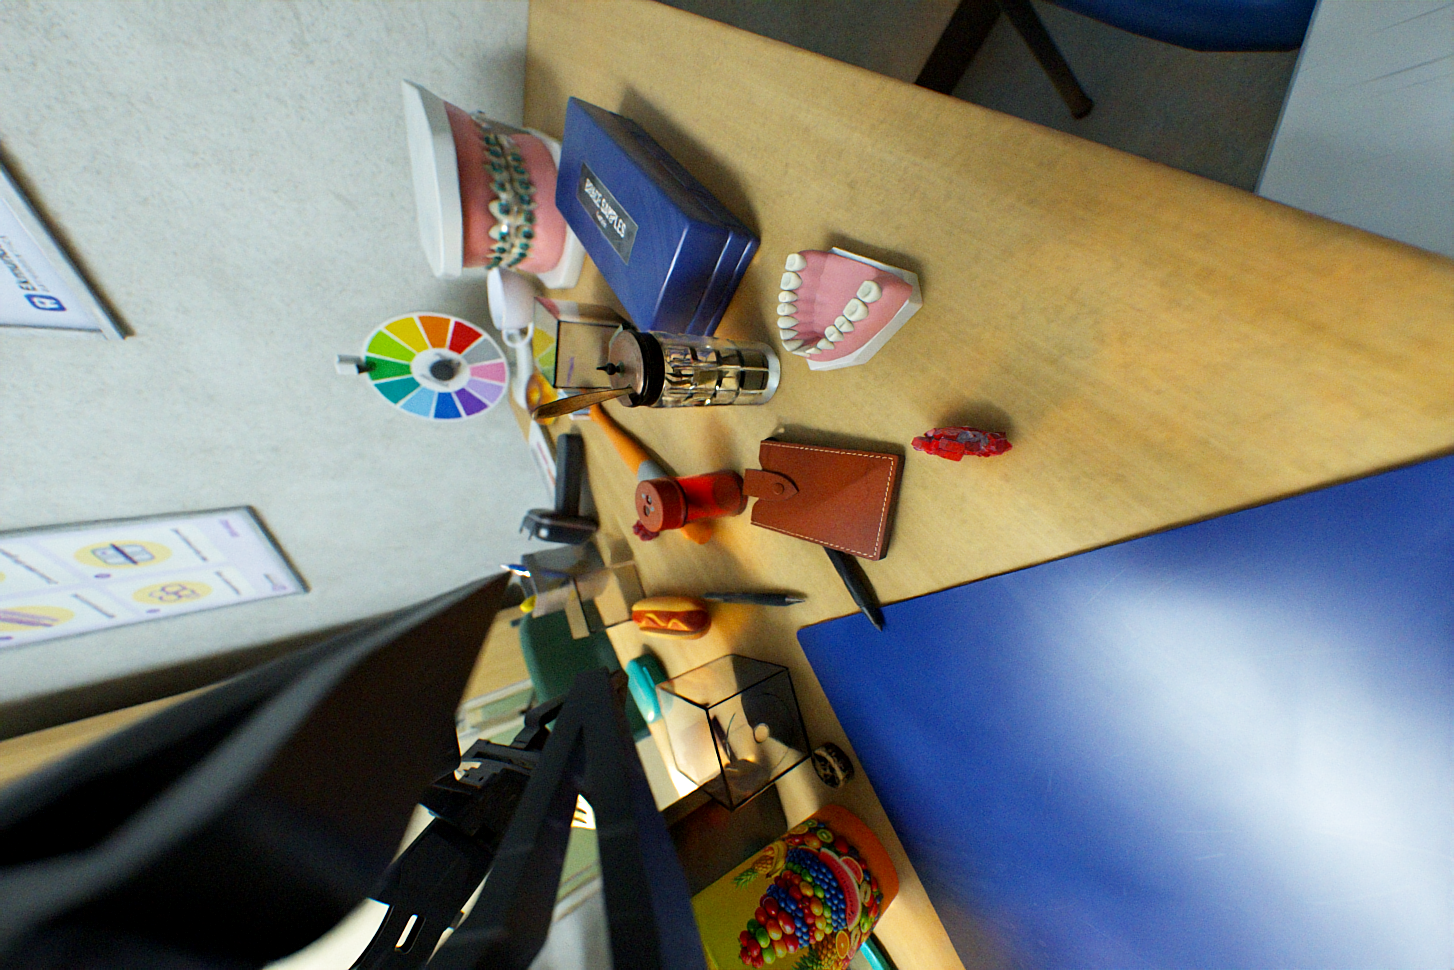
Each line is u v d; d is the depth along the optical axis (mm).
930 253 194
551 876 97
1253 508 130
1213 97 580
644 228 278
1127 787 167
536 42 504
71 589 870
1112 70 650
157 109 457
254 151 509
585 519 598
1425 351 106
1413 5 139
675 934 79
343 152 541
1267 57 542
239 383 702
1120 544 156
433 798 243
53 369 589
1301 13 255
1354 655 120
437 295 724
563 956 1710
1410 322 107
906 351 211
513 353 774
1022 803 200
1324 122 154
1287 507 125
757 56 253
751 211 278
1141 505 152
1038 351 169
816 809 328
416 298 714
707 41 283
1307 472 123
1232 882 148
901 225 203
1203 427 137
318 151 531
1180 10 289
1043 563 179
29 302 526
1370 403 113
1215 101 579
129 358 615
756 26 617
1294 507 124
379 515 1082
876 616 243
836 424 252
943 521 211
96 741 55
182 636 1128
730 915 233
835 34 667
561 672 936
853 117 213
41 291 523
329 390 775
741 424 322
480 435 1013
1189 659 147
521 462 1150
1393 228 148
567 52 446
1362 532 116
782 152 250
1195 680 147
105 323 565
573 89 449
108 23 406
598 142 308
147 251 537
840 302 220
